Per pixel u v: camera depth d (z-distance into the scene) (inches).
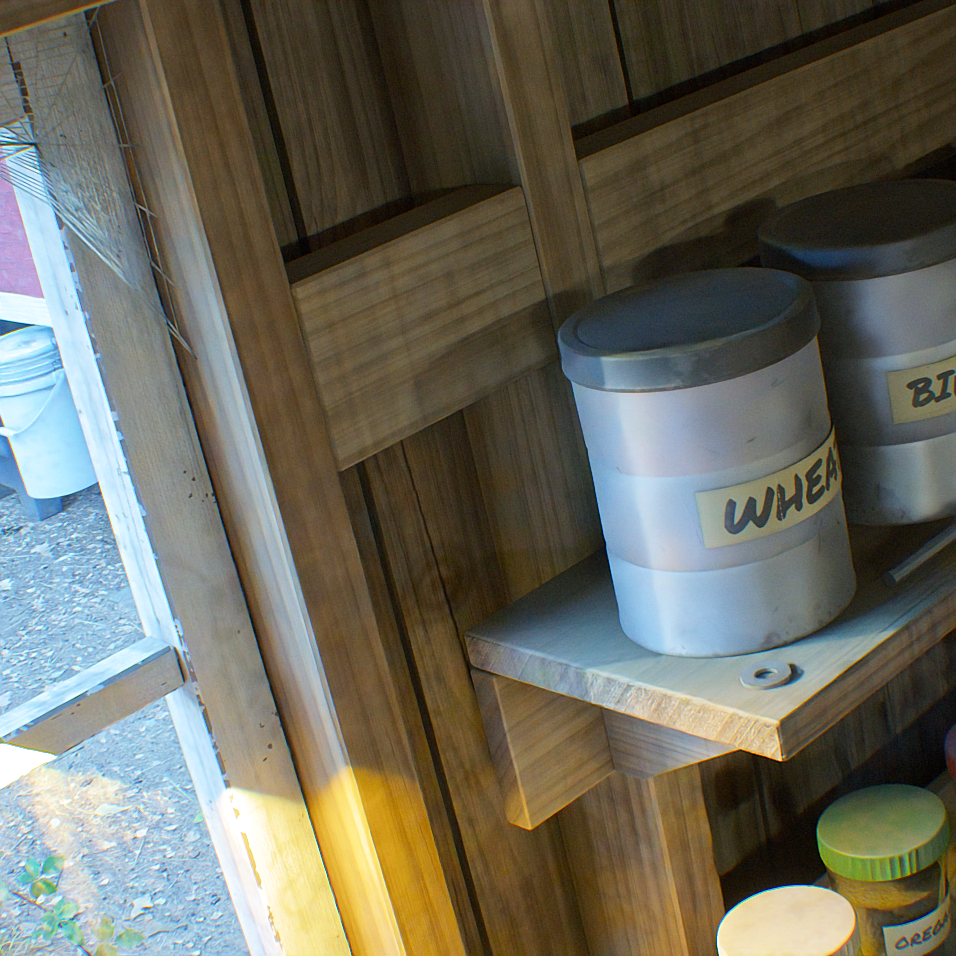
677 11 43.26
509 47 35.33
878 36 42.83
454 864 41.96
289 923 36.70
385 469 39.19
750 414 31.48
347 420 33.93
